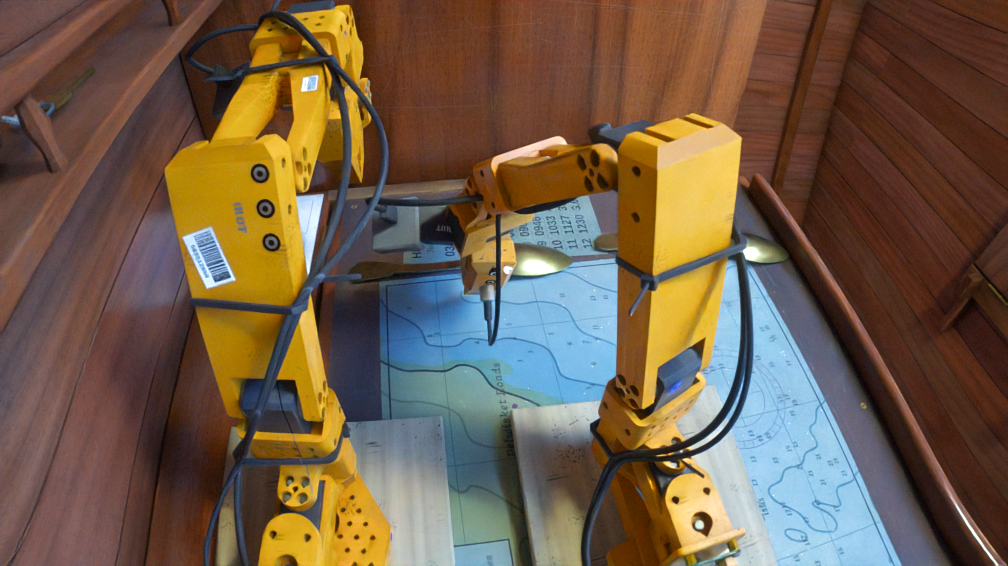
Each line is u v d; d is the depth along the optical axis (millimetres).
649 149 200
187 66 471
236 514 266
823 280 495
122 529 307
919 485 359
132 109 229
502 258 407
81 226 308
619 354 269
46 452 246
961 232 1070
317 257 234
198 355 453
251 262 221
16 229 152
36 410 244
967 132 1015
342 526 328
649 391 265
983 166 985
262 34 280
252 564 317
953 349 1115
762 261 533
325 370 448
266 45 281
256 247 218
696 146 204
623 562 315
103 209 337
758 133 1555
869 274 1445
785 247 562
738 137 213
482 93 553
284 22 280
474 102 560
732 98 590
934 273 1174
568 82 556
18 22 240
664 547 280
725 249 233
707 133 208
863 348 438
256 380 261
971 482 1050
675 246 221
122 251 364
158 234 428
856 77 1377
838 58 1398
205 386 431
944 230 1126
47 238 163
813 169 1658
